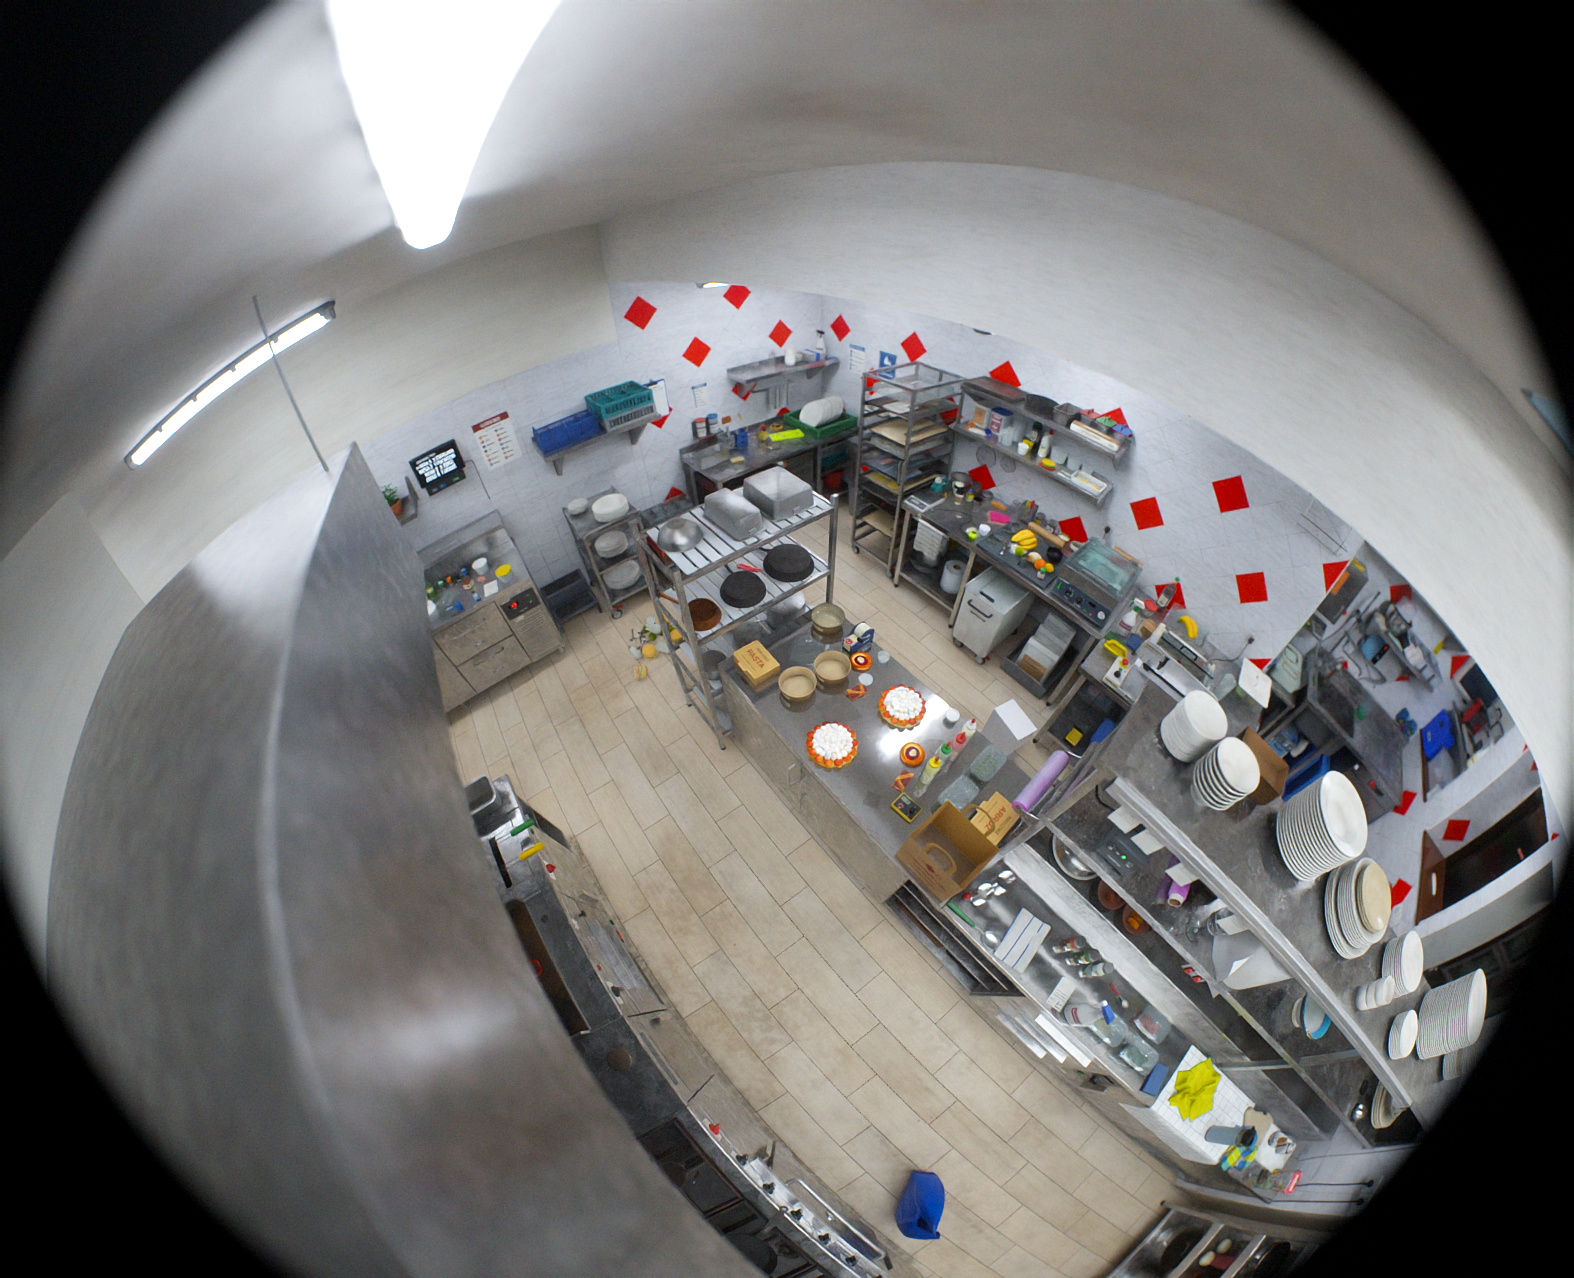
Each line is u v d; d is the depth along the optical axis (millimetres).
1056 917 1409
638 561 3950
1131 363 730
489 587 2794
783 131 558
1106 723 2583
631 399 2870
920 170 793
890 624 3627
